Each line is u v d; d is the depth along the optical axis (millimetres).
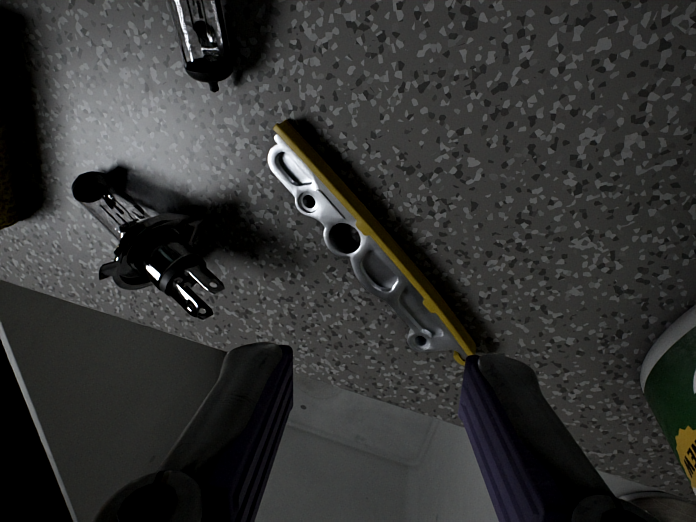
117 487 569
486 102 132
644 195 133
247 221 179
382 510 692
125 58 157
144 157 177
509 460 58
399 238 164
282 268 186
